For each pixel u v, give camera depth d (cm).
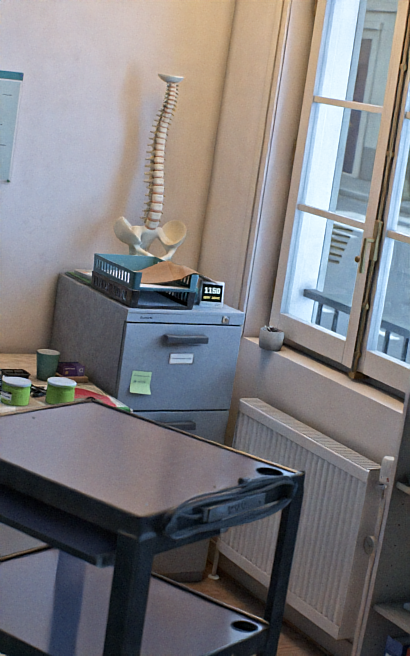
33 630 289.6
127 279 467.6
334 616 437.4
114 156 516.6
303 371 478.0
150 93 517.4
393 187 449.3
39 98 496.0
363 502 426.3
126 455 297.9
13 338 514.5
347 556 432.4
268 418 475.8
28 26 486.8
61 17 492.1
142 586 262.1
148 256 502.4
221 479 290.2
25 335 516.7
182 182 533.6
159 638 295.0
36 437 301.7
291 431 462.9
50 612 300.5
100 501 264.0
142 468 290.2
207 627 304.5
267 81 499.6
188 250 542.3
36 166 502.1
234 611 315.4
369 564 427.2
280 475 302.0
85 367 492.0
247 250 510.8
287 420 471.6
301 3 491.5
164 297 490.7
